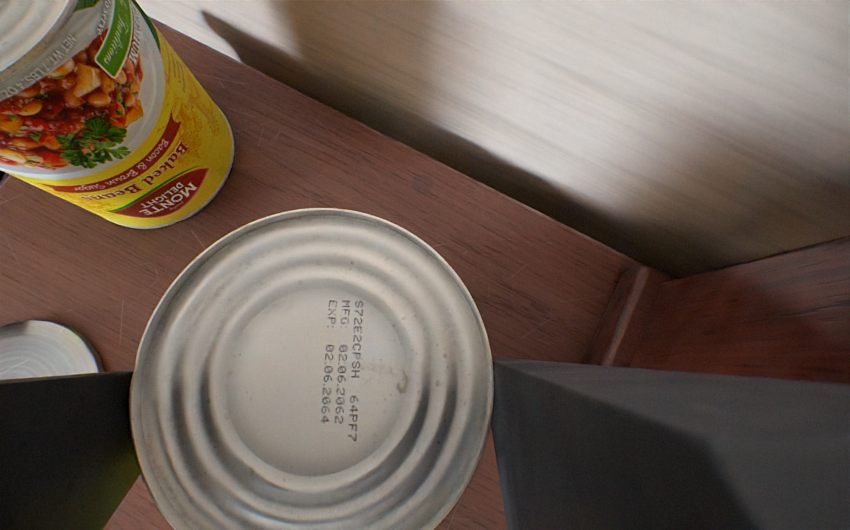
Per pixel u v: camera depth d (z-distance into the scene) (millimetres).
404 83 205
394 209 206
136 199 173
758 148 139
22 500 67
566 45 140
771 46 109
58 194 162
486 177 250
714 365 122
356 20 181
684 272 235
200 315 95
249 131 214
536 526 52
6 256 197
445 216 206
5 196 203
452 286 98
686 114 141
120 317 192
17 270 195
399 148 214
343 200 207
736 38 111
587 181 203
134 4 140
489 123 200
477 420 91
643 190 188
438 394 92
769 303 114
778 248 178
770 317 111
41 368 178
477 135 214
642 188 187
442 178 210
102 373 89
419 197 208
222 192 206
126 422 90
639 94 143
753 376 106
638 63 132
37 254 197
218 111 203
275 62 251
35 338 182
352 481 88
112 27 125
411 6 158
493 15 143
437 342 95
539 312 197
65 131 128
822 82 111
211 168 193
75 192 158
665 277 179
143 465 86
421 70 189
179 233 201
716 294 138
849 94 110
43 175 143
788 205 154
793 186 145
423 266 98
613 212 216
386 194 208
